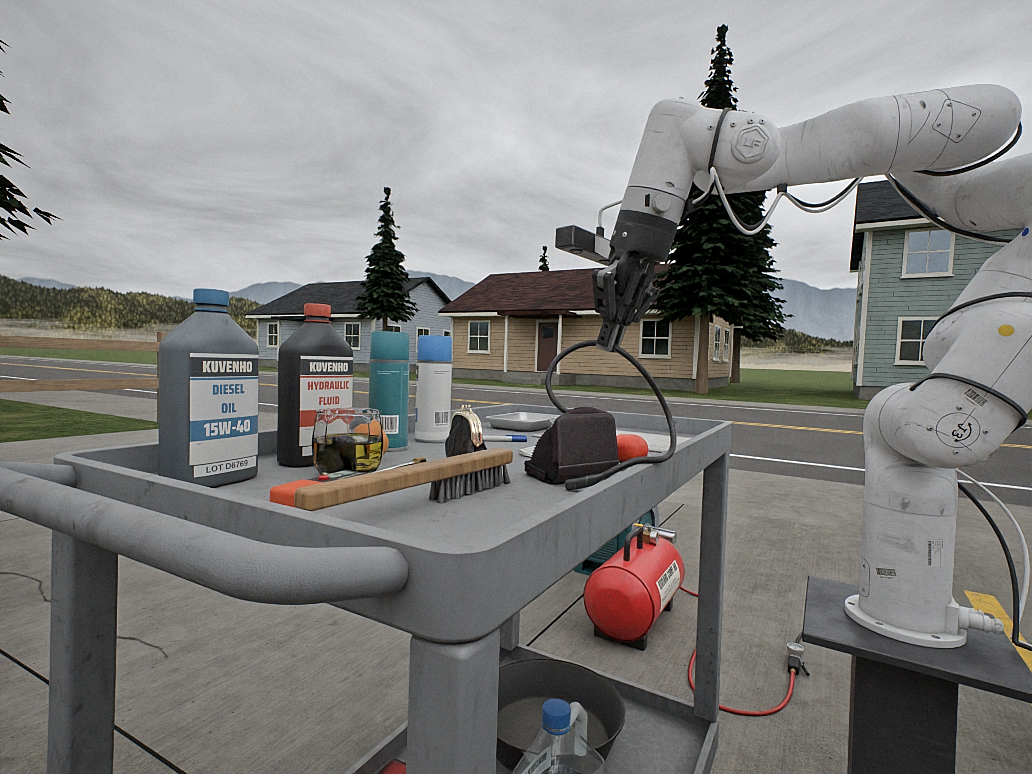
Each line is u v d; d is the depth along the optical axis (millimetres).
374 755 1062
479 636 347
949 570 686
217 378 628
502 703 1263
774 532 3201
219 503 450
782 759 1368
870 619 713
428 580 342
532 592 400
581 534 476
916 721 687
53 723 613
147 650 1764
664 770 1101
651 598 1799
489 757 367
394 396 901
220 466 637
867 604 727
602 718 1224
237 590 288
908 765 693
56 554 604
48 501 394
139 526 337
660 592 1867
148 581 2274
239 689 1571
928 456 620
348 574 313
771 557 2781
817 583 848
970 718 1573
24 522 2993
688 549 2849
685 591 2292
